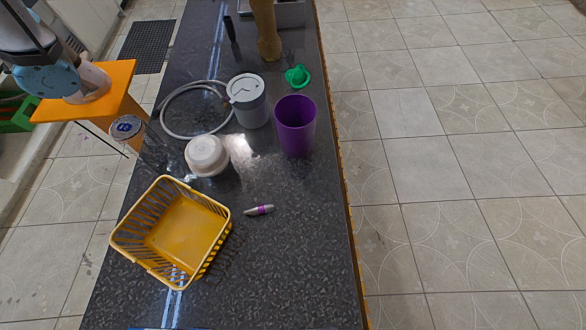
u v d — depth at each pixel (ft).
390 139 5.456
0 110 5.657
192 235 1.535
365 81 6.397
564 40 6.894
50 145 5.672
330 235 1.519
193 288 1.393
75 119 2.080
